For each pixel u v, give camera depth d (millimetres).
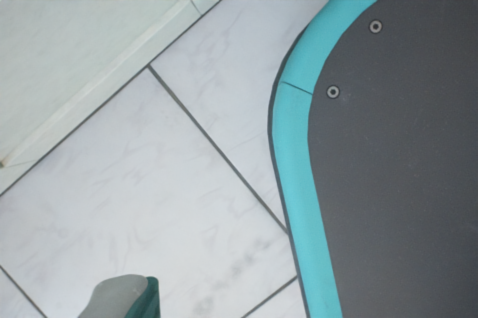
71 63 306
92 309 82
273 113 326
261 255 547
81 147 540
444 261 270
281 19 508
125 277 92
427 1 250
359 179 266
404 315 276
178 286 558
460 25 251
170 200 543
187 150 534
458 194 264
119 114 532
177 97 527
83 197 548
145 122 532
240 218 542
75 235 555
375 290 275
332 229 271
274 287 552
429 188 264
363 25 254
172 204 544
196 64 519
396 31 253
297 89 262
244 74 518
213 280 554
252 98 522
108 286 88
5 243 562
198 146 532
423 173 263
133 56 370
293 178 270
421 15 251
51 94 329
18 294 570
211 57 518
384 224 269
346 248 272
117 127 534
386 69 256
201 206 542
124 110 531
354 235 271
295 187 271
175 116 529
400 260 271
